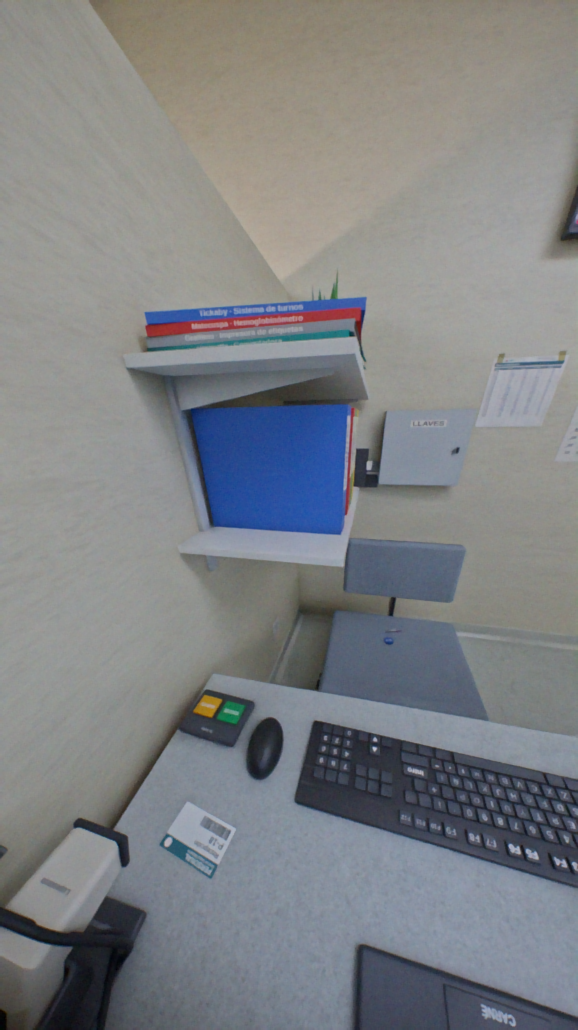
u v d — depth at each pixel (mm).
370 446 1228
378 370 1084
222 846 396
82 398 343
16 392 280
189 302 512
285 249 966
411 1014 275
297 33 749
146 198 403
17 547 293
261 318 368
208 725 537
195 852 391
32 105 270
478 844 384
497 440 1120
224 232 597
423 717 563
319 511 563
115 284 370
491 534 1312
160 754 557
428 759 484
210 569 663
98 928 325
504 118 749
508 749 507
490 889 357
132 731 478
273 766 475
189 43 792
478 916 337
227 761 496
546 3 660
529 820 407
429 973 296
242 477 563
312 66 770
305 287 1005
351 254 939
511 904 345
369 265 943
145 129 391
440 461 1129
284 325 362
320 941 323
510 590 1436
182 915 341
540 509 1215
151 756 532
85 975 286
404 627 1129
